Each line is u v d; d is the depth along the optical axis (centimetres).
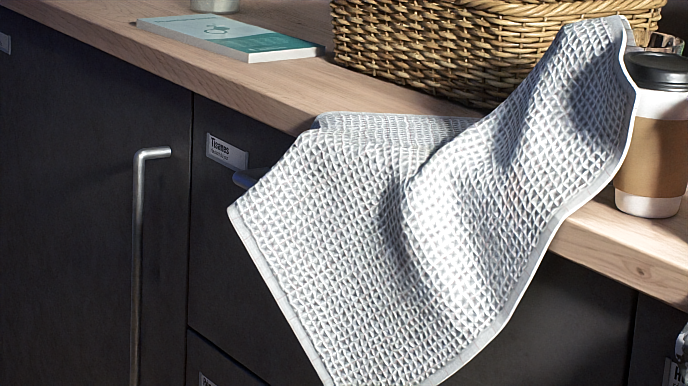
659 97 94.4
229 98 134.6
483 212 103.7
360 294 112.0
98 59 161.3
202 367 148.1
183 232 148.3
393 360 110.3
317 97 128.3
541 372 102.8
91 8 166.6
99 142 163.6
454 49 126.9
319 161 111.9
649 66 94.8
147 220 155.3
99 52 160.8
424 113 124.7
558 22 122.6
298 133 125.0
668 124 94.9
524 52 121.4
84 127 166.7
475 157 106.4
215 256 142.9
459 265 105.1
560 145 100.6
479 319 103.9
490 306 103.5
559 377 101.3
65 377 180.5
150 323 157.6
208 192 142.7
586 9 123.4
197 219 145.3
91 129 165.1
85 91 165.3
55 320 181.2
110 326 166.9
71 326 177.0
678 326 91.1
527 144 101.8
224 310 142.6
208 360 146.8
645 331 93.6
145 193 154.9
